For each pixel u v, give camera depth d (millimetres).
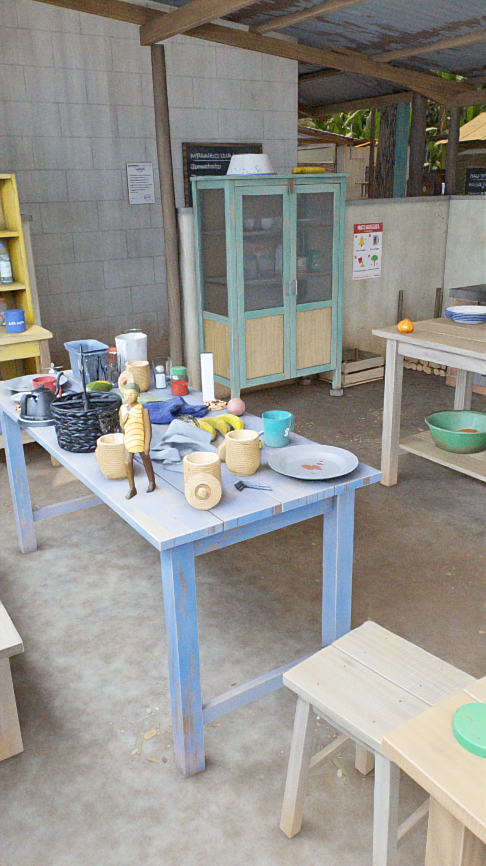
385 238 5509
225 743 1927
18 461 2835
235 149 6010
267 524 1751
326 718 1483
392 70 5188
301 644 2330
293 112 6231
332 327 4860
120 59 5297
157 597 2621
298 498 1692
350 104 7587
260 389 5242
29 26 4904
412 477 3617
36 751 1920
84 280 5607
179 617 1654
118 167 5510
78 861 1604
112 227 5614
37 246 5336
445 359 3054
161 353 6166
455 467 3195
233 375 4518
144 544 3014
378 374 5402
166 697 2106
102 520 3244
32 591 2685
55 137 5194
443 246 5884
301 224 4496
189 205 5918
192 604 1665
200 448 1969
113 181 5518
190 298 4708
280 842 1635
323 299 4991
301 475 1813
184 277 4681
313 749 1898
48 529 3174
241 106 5942
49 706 2085
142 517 1614
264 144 6160
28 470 3853
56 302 5532
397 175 7205
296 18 4167
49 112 5125
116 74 5311
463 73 5525
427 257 5817
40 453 4099
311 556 2877
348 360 5649
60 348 5652
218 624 2449
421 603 2537
